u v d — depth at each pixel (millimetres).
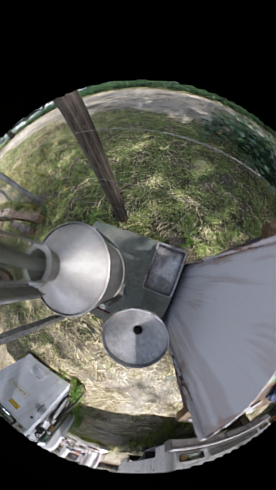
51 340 1132
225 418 98
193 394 231
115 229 788
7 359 1236
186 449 370
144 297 765
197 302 488
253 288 220
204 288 474
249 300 221
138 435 1016
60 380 1010
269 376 87
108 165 461
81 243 341
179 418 204
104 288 363
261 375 104
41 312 1146
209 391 192
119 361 393
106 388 1073
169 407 1010
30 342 1163
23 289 199
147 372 1045
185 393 248
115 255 472
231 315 265
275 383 170
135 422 1032
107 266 368
